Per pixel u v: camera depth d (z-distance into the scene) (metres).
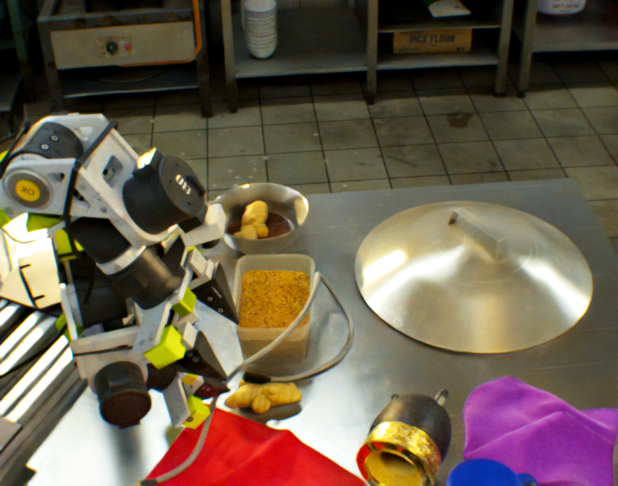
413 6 3.484
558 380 1.222
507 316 1.278
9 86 3.383
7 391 1.207
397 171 3.122
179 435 1.159
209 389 1.109
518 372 1.236
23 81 3.502
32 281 1.320
